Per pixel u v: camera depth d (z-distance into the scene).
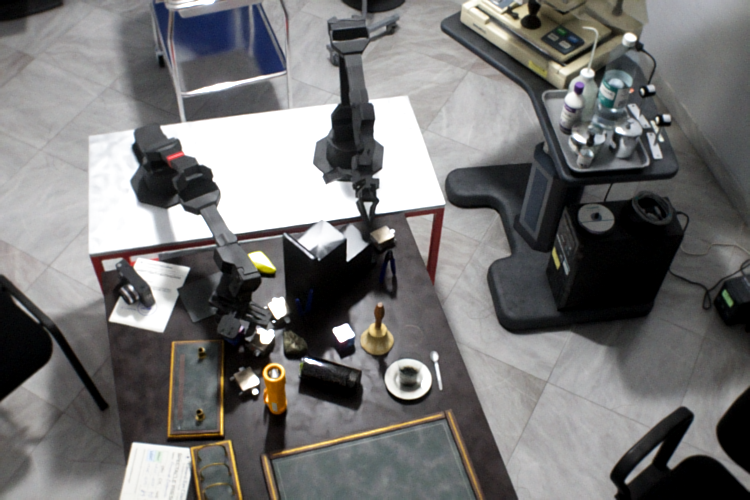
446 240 3.394
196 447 1.960
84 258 3.263
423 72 4.011
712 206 3.572
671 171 2.548
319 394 2.101
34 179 3.504
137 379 2.101
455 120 3.818
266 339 2.156
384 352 2.177
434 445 2.012
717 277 3.337
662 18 3.835
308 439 2.025
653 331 3.167
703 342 3.145
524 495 2.751
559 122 2.624
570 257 2.914
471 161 3.666
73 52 4.020
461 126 3.796
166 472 1.953
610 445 2.872
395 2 4.317
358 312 2.255
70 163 3.568
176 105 3.809
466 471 1.978
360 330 2.221
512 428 2.900
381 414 2.075
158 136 2.540
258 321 2.085
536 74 2.792
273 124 2.667
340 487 1.937
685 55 3.723
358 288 2.303
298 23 4.205
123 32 4.123
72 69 3.942
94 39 4.084
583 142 2.502
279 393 1.986
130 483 1.930
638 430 2.910
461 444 2.019
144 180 2.490
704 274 3.344
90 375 2.949
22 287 3.164
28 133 3.671
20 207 3.407
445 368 2.162
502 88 3.966
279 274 2.320
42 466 2.726
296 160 2.575
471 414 2.085
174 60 3.145
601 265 2.930
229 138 2.622
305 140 2.629
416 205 2.485
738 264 3.383
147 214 2.423
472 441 2.040
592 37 2.769
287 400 2.087
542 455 2.842
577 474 2.803
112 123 3.725
